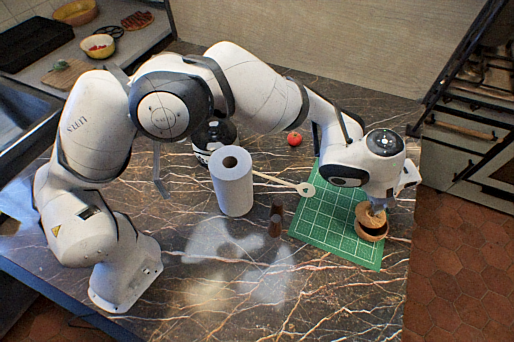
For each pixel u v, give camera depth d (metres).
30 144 1.044
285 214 0.892
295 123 0.498
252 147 1.063
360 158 0.524
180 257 0.807
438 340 1.390
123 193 0.938
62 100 1.138
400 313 0.720
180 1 1.339
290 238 0.843
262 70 0.419
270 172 0.992
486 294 1.520
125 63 1.316
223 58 0.391
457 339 1.393
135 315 0.717
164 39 1.553
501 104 1.248
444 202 1.867
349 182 0.567
